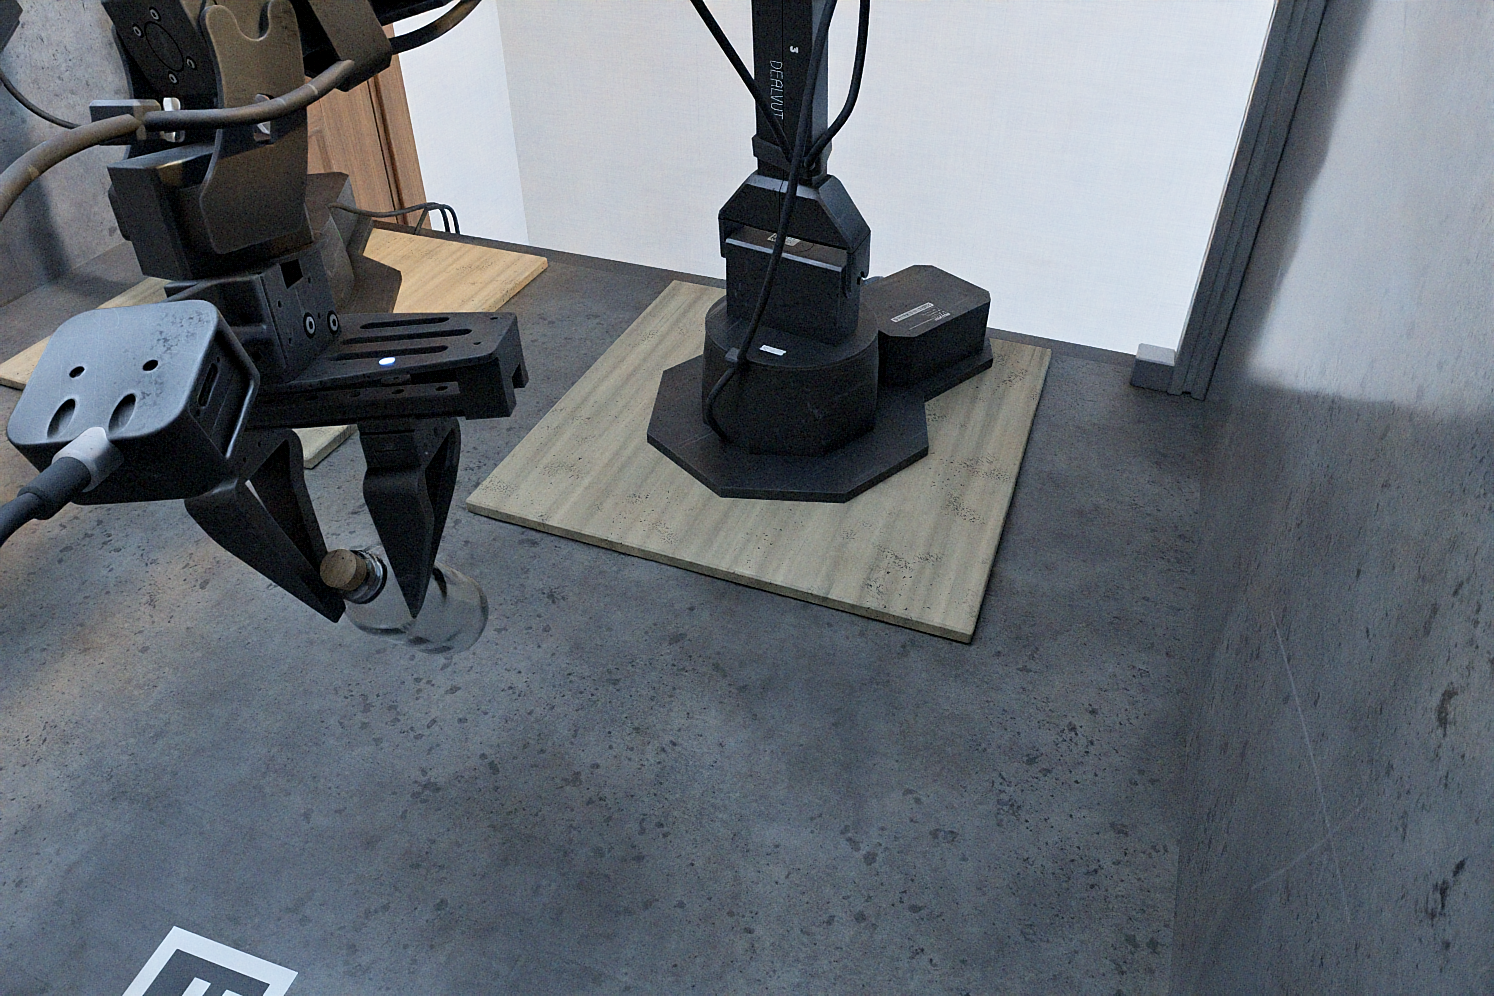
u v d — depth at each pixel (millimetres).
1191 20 1491
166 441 235
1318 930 281
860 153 1793
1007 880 486
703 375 728
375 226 1075
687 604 632
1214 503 646
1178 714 565
